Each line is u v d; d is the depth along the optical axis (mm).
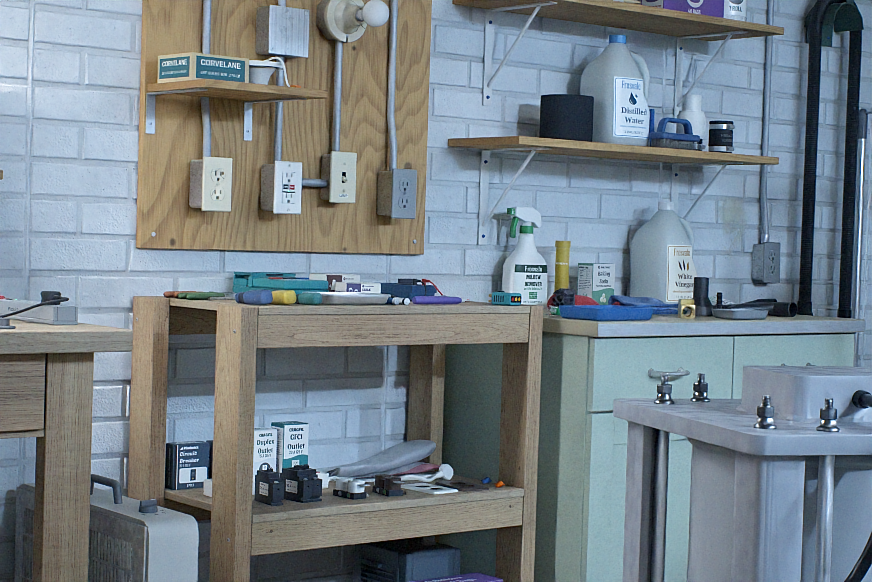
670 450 3821
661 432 2311
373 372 3932
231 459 3202
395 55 3875
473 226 4099
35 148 3364
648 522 2308
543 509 3762
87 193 3441
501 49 4129
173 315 3521
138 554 2954
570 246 4182
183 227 3563
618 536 3728
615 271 4415
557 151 4105
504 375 3711
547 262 4260
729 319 3963
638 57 4242
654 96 4477
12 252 3344
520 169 3999
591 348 3651
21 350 2740
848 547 2065
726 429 2031
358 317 3355
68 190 3414
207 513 3596
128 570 2980
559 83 4257
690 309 3950
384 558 3761
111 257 3482
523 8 4053
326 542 3331
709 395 3884
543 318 3753
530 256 4090
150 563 2939
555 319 3722
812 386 2134
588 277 4247
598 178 4360
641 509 2304
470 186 4093
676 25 4281
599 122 4147
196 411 3628
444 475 3733
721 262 4676
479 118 4095
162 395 3457
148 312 3452
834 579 2068
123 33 3476
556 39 4250
